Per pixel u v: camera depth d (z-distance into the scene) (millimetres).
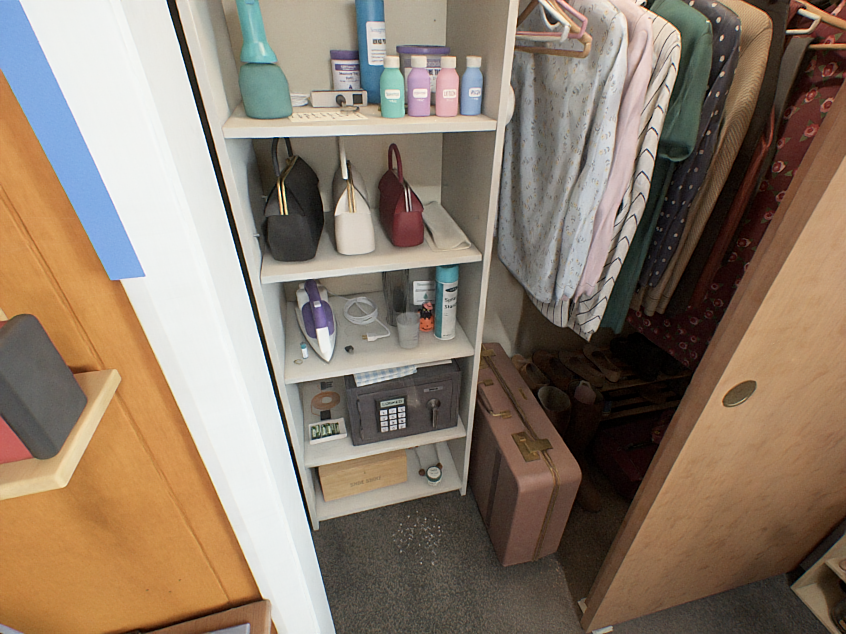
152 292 345
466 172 1081
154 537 525
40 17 246
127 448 441
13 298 334
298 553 636
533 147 1015
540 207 1006
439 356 1185
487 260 1044
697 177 872
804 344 684
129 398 409
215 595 627
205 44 724
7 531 461
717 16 775
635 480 1522
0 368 256
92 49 260
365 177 1249
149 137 292
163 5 342
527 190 1053
